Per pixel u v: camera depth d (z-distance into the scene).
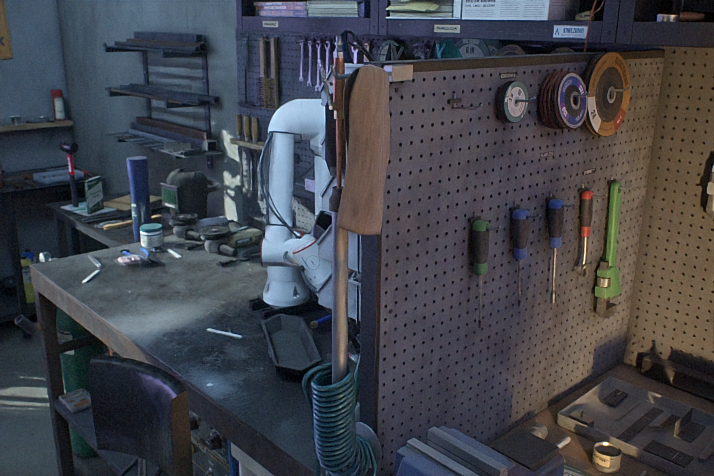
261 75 2.904
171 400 1.553
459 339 1.404
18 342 4.176
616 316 1.863
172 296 2.373
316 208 2.156
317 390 1.190
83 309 2.312
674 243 1.782
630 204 1.769
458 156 1.271
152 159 3.875
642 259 1.854
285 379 1.839
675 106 1.714
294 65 2.768
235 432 1.692
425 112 1.186
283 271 2.192
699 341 1.784
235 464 1.826
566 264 1.622
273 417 1.664
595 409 1.709
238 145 3.101
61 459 2.871
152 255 2.775
